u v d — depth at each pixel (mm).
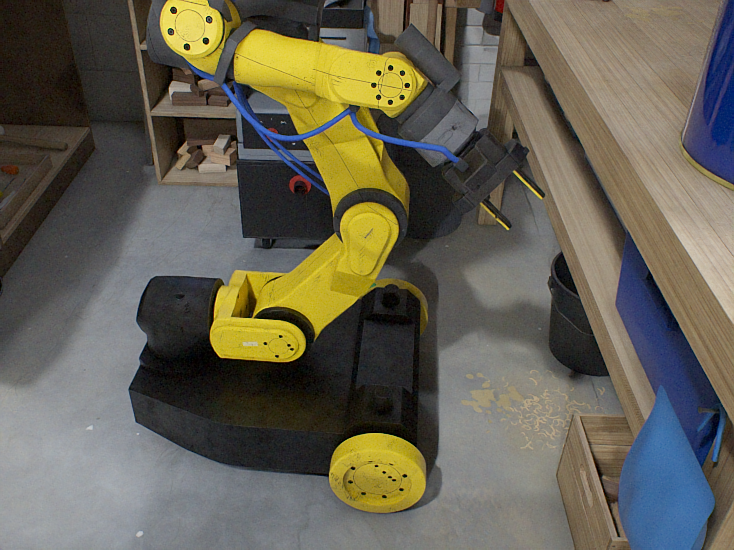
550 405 1791
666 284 779
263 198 2153
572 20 1377
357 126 920
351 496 1493
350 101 917
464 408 1775
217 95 2570
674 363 960
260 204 2165
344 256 1388
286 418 1507
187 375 1597
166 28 893
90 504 1525
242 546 1453
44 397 1772
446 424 1731
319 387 1584
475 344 1971
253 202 2161
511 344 1975
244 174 2106
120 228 2403
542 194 990
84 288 2132
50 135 2735
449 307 2101
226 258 2277
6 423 1702
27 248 2294
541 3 1468
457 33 2864
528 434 1712
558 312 1844
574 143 1725
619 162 931
